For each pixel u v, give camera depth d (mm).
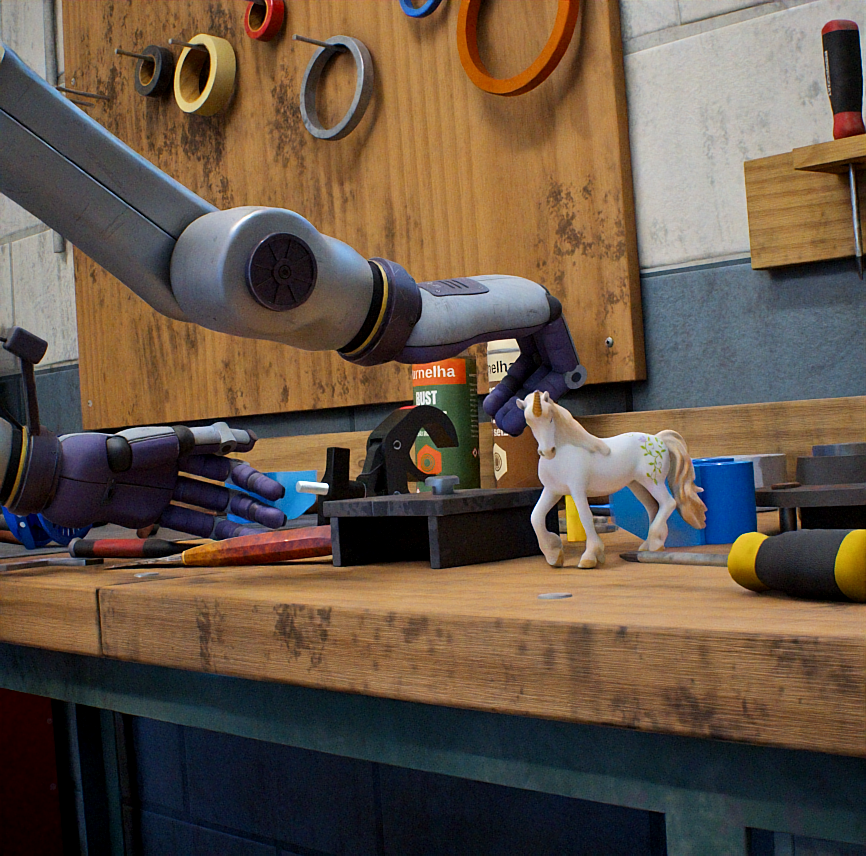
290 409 1993
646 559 780
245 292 890
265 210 895
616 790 707
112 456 1139
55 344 2514
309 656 813
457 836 1819
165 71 2155
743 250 1470
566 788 731
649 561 779
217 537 1200
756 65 1446
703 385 1514
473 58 1669
